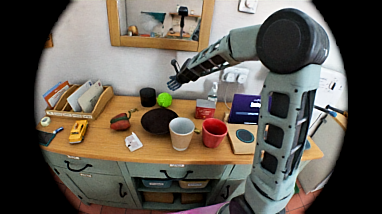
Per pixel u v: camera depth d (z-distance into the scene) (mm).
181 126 598
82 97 629
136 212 966
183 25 672
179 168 608
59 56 717
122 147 549
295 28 187
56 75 782
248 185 338
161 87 874
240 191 812
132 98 854
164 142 597
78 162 572
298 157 276
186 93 906
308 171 1188
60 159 563
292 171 277
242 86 895
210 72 495
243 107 693
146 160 526
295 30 188
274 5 633
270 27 223
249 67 823
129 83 848
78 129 536
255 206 313
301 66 198
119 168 601
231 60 363
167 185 801
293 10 185
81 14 610
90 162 570
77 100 658
